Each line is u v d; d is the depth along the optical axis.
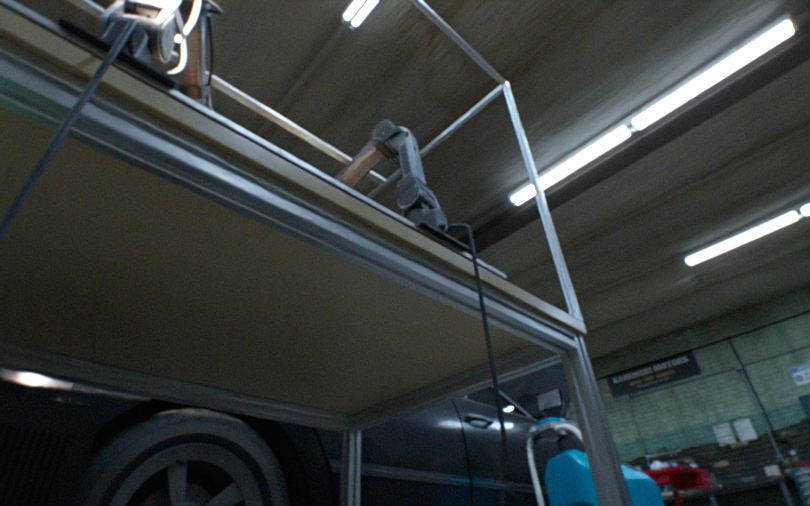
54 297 0.872
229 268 0.814
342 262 0.812
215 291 0.876
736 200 4.602
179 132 0.555
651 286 5.840
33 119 0.480
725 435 6.362
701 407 6.742
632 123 3.640
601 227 5.068
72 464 0.599
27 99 0.471
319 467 1.609
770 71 3.256
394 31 3.115
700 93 3.611
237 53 3.173
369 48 3.203
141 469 1.281
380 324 1.022
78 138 0.504
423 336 1.083
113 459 1.232
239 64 3.233
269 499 1.470
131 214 0.684
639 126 3.662
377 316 0.989
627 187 4.492
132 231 0.717
